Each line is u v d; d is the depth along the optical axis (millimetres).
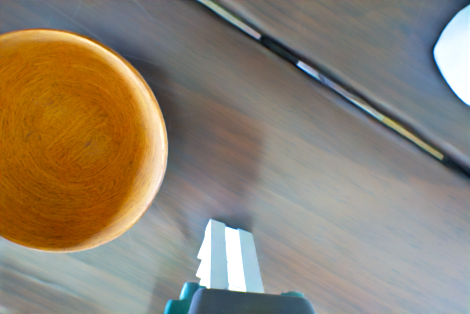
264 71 295
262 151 308
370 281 335
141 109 272
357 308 340
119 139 291
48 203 286
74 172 296
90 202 289
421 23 292
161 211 315
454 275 337
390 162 314
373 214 322
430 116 307
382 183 317
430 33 294
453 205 323
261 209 318
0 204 271
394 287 337
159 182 254
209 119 301
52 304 329
